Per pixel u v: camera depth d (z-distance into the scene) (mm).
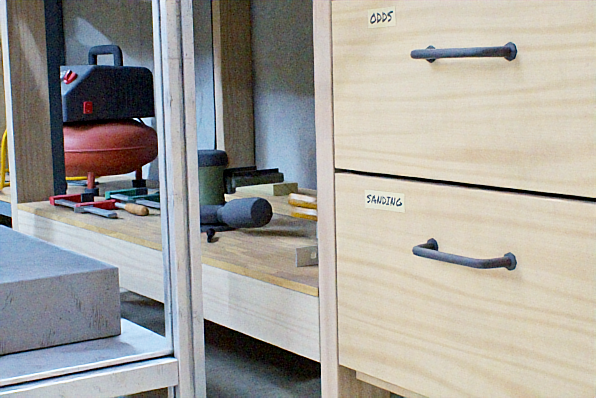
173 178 1411
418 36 1178
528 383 1085
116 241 1912
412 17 1184
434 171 1176
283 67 2542
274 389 1750
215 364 1904
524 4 1043
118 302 1526
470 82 1116
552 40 1017
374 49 1245
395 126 1225
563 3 1002
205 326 2184
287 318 1456
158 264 1777
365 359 1315
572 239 1018
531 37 1039
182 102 1416
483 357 1137
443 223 1171
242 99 2644
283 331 1468
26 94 2335
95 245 1994
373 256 1282
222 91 2611
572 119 1005
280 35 2540
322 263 1374
